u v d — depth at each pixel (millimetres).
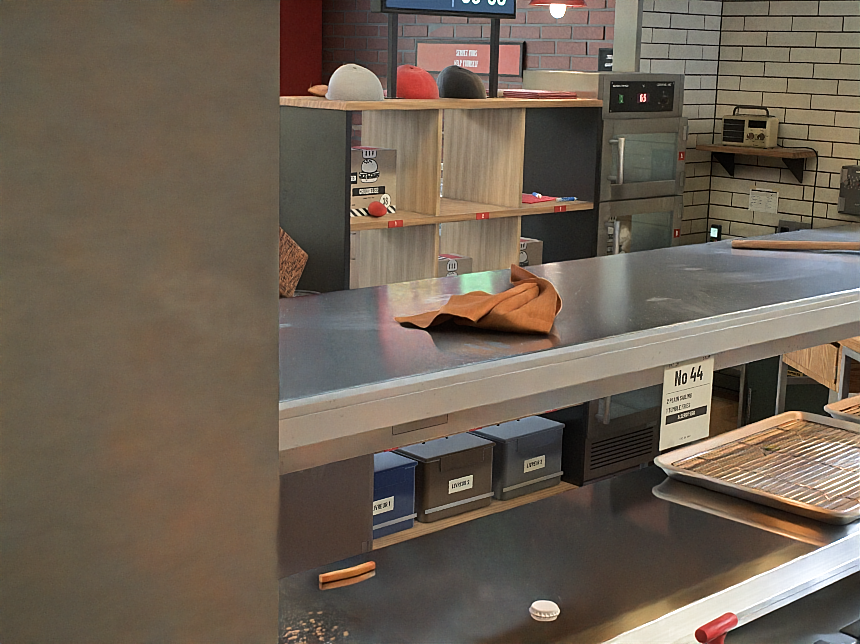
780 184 5829
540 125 5235
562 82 5165
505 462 5080
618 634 1313
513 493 5138
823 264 1686
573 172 5135
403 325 1249
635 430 5555
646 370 1434
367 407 1011
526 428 5209
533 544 1547
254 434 333
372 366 1085
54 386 293
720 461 1880
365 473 4220
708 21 5895
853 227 2067
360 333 1209
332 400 986
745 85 5903
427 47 7387
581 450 5278
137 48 293
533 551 1526
